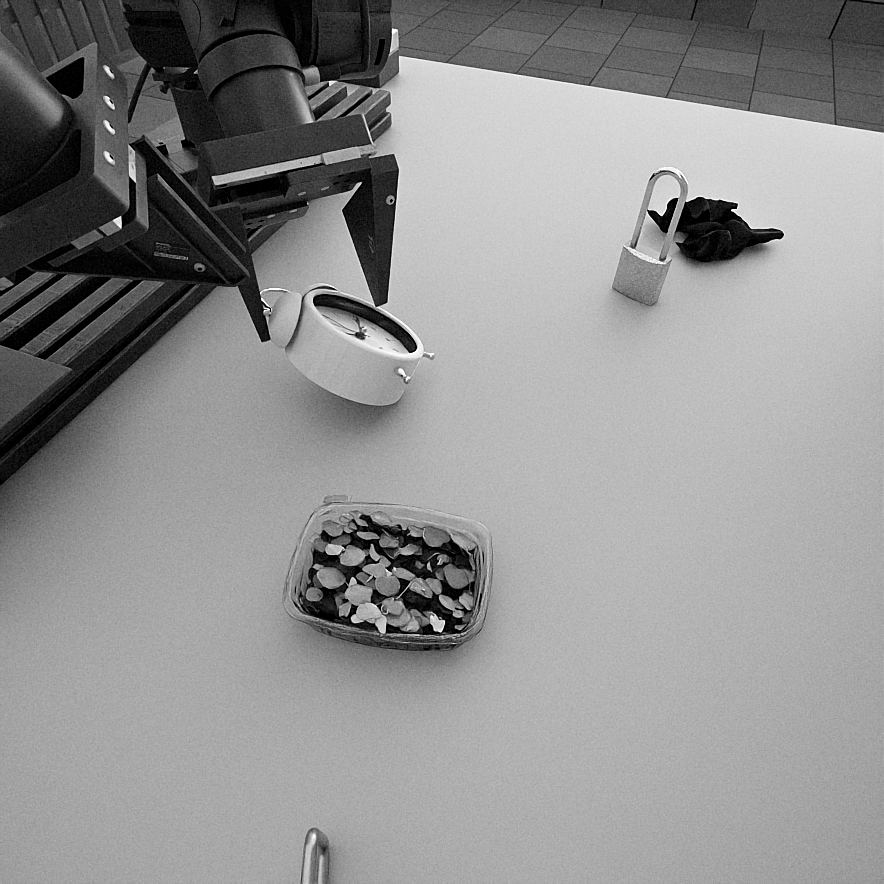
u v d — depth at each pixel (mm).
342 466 403
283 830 269
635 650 325
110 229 253
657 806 278
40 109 242
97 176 235
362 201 398
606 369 471
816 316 520
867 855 267
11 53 234
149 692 306
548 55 3463
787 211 637
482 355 479
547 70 3308
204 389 448
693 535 374
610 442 422
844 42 3722
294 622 332
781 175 690
